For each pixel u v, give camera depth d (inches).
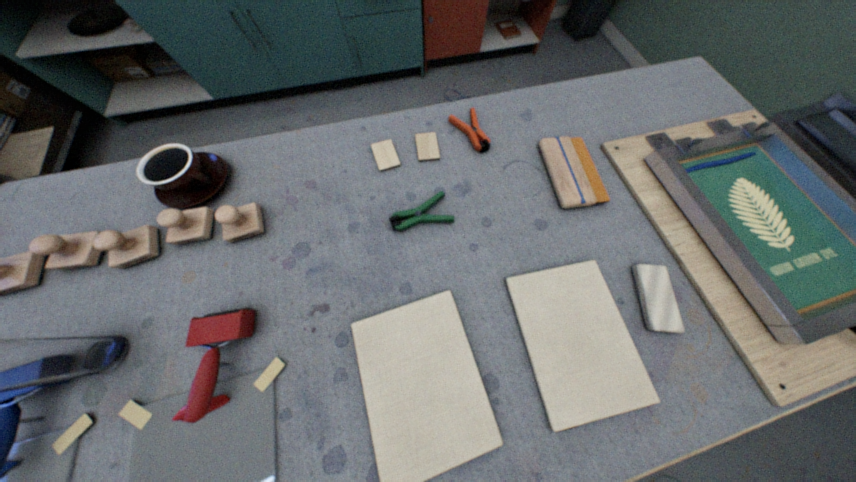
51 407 14.16
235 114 68.47
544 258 18.40
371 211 19.56
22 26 50.50
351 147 21.98
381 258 18.08
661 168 20.26
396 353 15.26
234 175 20.54
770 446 42.28
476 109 24.19
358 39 60.82
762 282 16.16
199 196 19.29
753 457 41.63
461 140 22.61
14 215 18.67
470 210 19.81
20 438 13.59
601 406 14.45
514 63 79.97
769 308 15.92
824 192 19.55
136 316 16.14
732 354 16.15
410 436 13.68
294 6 51.82
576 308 16.59
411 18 59.76
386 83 74.82
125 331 15.78
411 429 13.80
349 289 17.16
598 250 18.75
